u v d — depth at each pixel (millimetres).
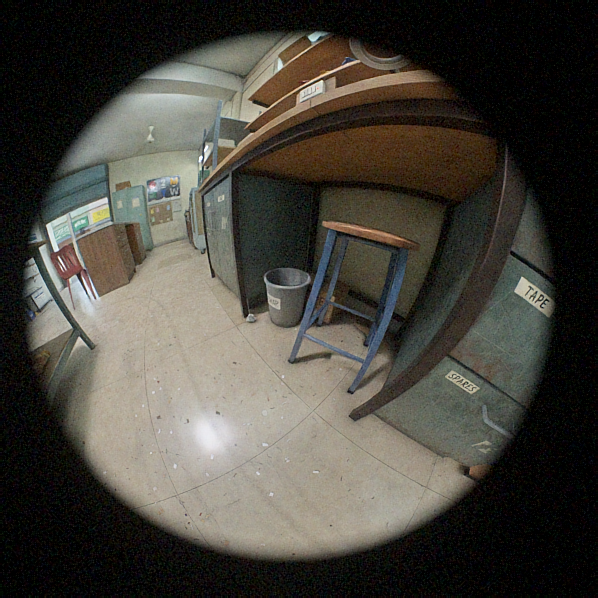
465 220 182
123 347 491
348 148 257
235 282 815
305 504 132
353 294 876
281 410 428
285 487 185
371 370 565
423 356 177
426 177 240
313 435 346
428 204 391
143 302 892
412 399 212
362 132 163
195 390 442
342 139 216
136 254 1713
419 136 97
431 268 466
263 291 922
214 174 506
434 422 158
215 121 571
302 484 194
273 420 393
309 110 124
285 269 825
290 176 665
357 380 440
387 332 775
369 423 358
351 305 960
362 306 893
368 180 510
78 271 552
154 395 359
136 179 1721
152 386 388
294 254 964
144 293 1013
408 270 600
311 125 160
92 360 312
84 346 340
